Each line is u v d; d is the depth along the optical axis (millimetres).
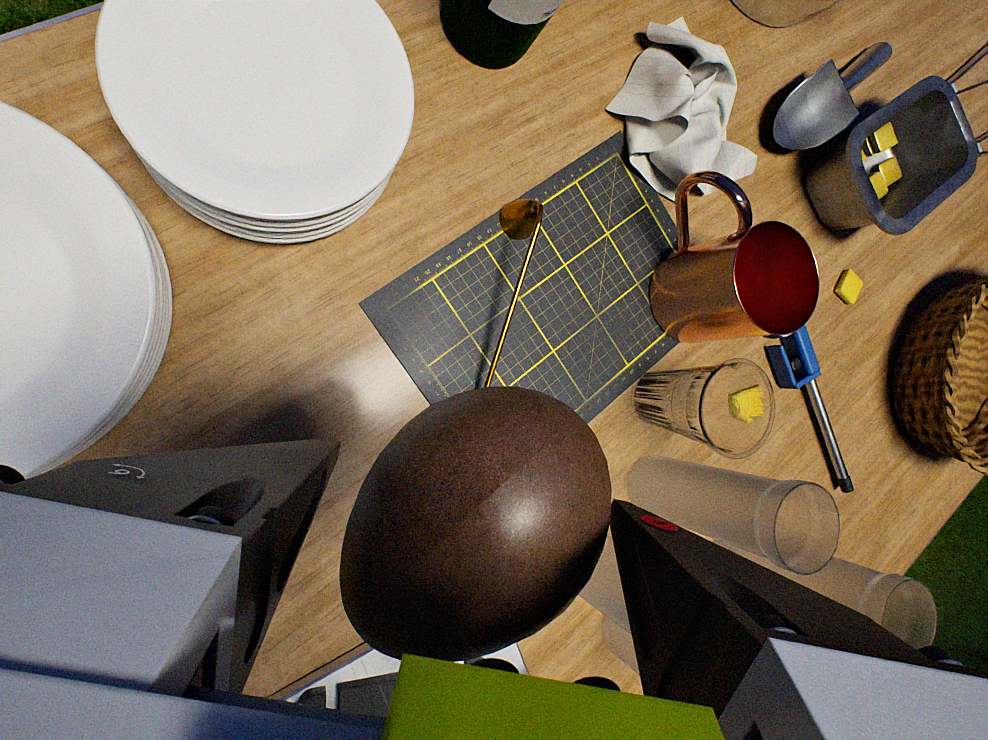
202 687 64
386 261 388
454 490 110
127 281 283
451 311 401
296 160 305
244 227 311
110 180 282
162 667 50
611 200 455
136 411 330
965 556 1770
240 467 96
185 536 65
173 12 286
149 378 312
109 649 51
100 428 282
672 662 95
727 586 96
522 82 433
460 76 415
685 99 431
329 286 374
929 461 583
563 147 444
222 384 348
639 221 463
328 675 349
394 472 119
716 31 507
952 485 595
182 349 341
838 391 540
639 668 105
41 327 278
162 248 339
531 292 424
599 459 124
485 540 107
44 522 61
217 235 351
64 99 325
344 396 374
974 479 609
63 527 62
